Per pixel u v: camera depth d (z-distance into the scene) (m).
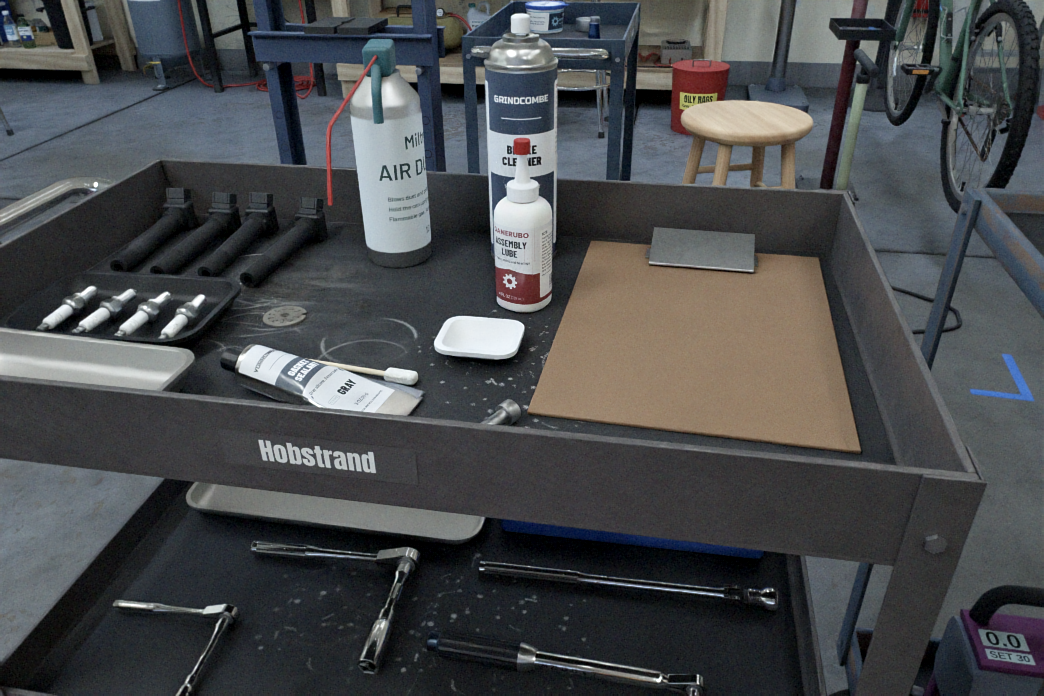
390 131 0.729
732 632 0.812
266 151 3.787
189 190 0.890
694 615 0.831
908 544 0.449
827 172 3.175
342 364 0.635
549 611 0.838
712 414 0.575
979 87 4.572
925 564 0.454
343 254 0.832
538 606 0.843
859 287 0.692
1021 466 1.741
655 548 0.913
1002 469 1.733
